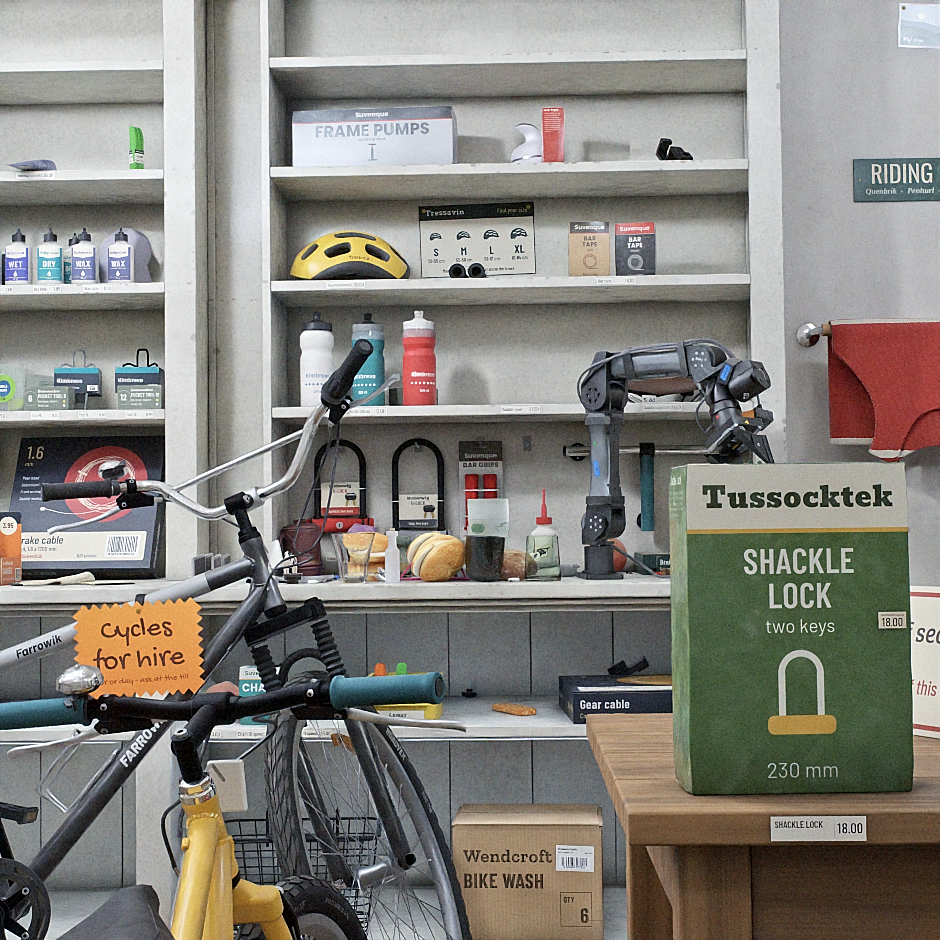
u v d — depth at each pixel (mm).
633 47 3700
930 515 3658
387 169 3433
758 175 3409
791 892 1208
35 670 3683
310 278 3464
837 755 1243
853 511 1251
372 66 3448
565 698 3288
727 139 3687
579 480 3668
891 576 1250
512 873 3149
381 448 3681
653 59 3427
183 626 2728
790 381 3676
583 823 3142
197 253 3575
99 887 3662
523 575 3183
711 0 3700
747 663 1242
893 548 1252
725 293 3548
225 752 3666
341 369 2752
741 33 3695
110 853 3664
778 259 3402
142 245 3580
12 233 3720
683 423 3667
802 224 3688
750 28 3421
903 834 1169
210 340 3689
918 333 3543
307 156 3506
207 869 1615
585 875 3137
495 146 3700
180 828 1683
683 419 3647
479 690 3658
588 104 3698
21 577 3365
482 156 3700
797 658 1245
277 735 2520
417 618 3667
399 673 3213
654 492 3663
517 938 3143
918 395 3540
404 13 3716
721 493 1247
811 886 1208
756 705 1242
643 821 1174
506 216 3692
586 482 3667
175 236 3434
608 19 3704
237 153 3714
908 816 1169
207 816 1692
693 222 3683
